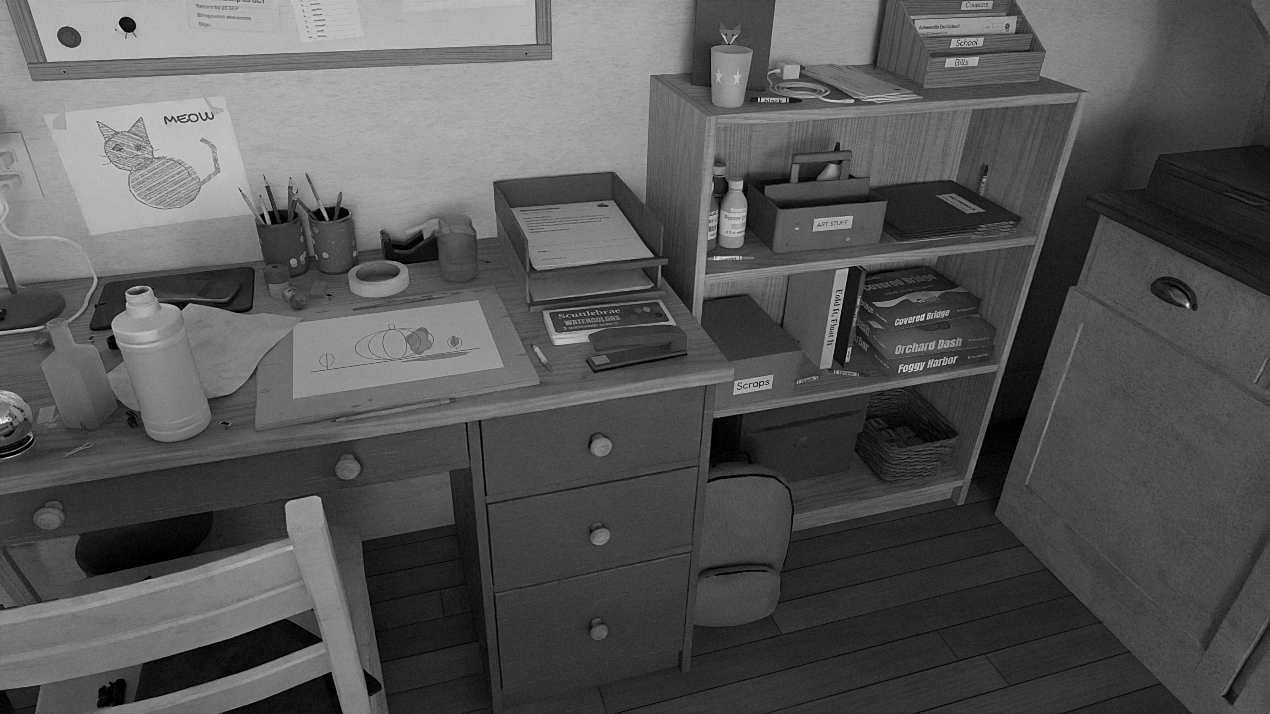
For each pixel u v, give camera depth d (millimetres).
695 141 1491
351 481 1248
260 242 1531
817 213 1653
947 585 1947
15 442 1078
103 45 1360
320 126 1533
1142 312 1662
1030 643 1811
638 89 1677
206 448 1125
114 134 1439
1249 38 1828
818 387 1857
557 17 1561
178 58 1395
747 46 1543
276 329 1376
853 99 1546
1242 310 1468
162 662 1116
